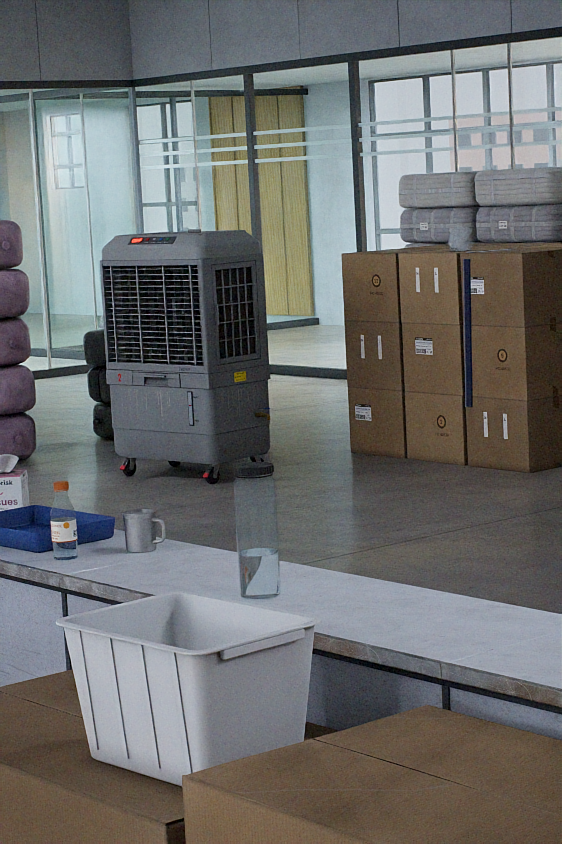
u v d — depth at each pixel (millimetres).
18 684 3900
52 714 3665
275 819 2782
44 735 3531
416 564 8518
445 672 3291
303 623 3226
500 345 10890
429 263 11255
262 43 16509
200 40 17165
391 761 2971
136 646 3186
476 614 3650
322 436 12797
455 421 11249
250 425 11142
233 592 3955
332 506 10104
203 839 2934
